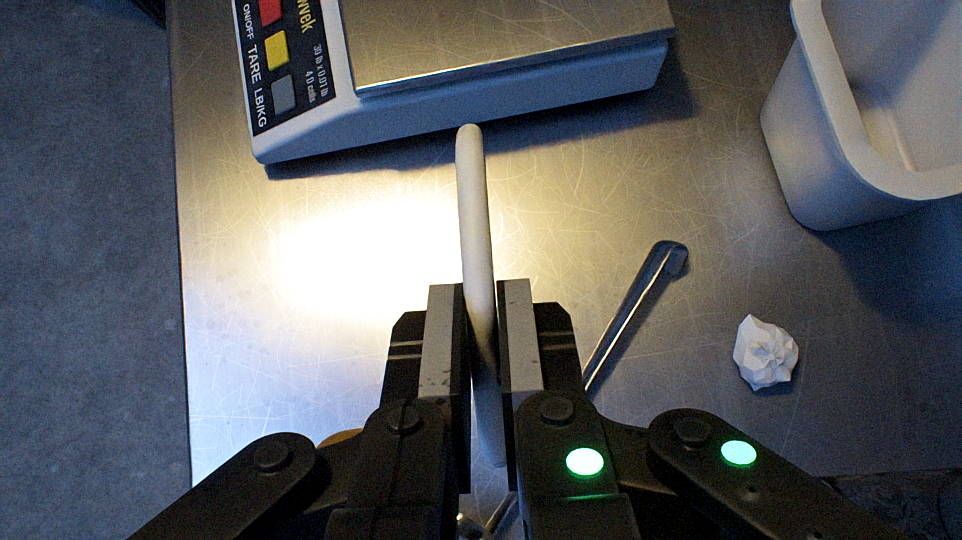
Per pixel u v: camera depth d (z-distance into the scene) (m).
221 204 0.608
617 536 0.083
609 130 0.612
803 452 0.547
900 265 0.577
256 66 0.587
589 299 0.579
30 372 1.501
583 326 0.574
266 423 0.565
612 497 0.088
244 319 0.585
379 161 0.612
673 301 0.577
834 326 0.568
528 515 0.090
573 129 0.613
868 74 0.603
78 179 1.596
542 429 0.105
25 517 1.434
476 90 0.548
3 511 1.438
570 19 0.525
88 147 1.612
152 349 1.503
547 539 0.083
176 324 1.514
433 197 0.603
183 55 0.641
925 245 0.580
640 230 0.591
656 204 0.596
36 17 1.692
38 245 1.564
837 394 0.556
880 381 0.557
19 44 1.677
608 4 0.526
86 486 1.444
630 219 0.593
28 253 1.560
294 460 0.104
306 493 0.102
